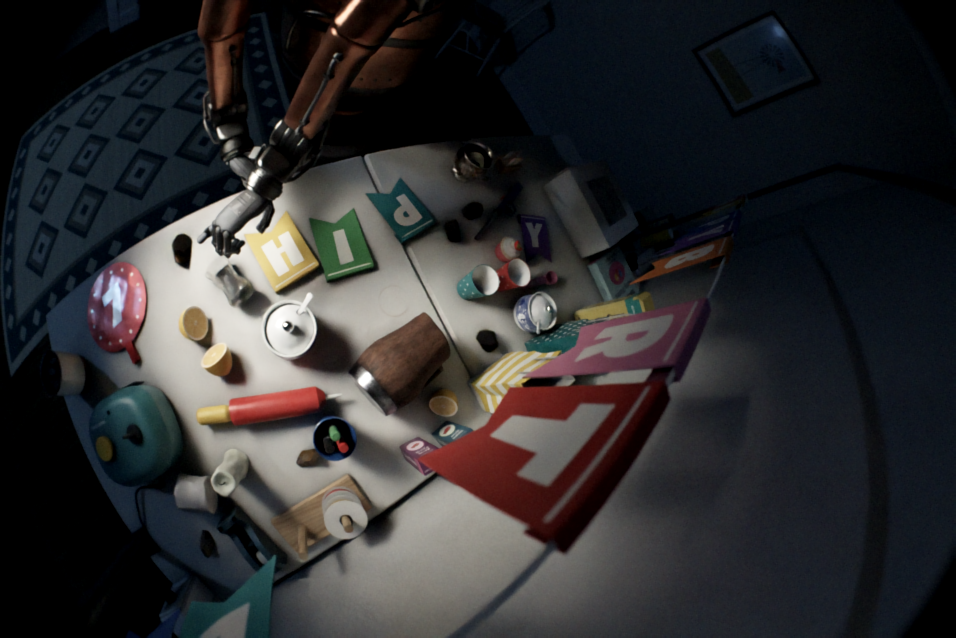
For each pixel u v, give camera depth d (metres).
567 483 0.118
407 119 1.550
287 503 0.430
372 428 0.563
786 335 0.440
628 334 0.245
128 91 0.465
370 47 0.228
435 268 0.705
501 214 0.850
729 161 1.320
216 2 0.101
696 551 0.222
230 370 0.421
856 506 0.119
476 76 1.954
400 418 0.600
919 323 0.165
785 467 0.235
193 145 0.825
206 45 0.147
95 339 0.227
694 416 0.429
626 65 1.430
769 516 0.198
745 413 0.360
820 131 0.804
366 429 0.556
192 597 0.195
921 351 0.141
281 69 1.097
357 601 0.321
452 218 0.753
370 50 0.232
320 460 0.490
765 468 0.256
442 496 0.557
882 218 0.440
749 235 1.175
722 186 1.426
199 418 0.342
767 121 1.025
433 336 0.549
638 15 1.158
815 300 0.453
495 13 1.583
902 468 0.091
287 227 0.514
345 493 0.470
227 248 0.330
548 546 0.093
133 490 0.227
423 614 0.279
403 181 0.684
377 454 0.557
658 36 1.174
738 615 0.125
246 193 0.327
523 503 0.118
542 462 0.142
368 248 0.618
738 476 0.275
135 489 0.232
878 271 0.333
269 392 0.459
